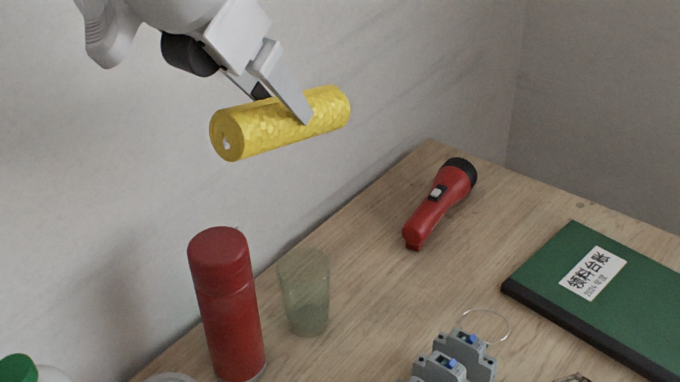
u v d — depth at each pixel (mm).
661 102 1348
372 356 866
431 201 1031
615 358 841
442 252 1014
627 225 1045
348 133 1081
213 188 877
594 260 966
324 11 922
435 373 780
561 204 1092
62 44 636
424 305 931
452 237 1040
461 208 1094
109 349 837
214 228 756
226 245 732
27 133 641
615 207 1545
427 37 1165
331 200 1116
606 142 1478
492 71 1430
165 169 799
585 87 1446
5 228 659
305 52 922
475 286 956
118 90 706
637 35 1313
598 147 1498
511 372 838
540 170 1633
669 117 1352
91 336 805
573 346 865
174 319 914
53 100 650
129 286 824
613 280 933
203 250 727
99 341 818
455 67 1289
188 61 493
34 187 669
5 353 712
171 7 449
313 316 924
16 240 674
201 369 861
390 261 1003
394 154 1228
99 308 798
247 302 763
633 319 876
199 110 807
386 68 1098
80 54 655
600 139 1484
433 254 1011
